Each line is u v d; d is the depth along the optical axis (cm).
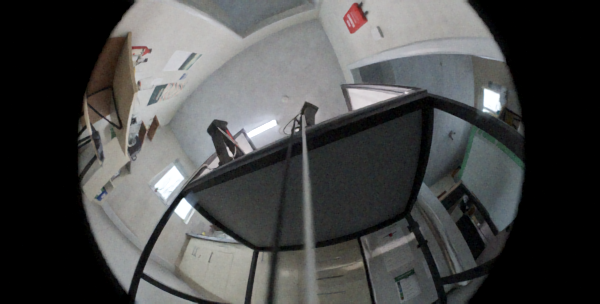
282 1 89.7
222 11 67.7
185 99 152.5
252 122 185.6
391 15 27.4
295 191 47.4
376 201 52.9
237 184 46.2
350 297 39.4
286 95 166.6
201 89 151.7
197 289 52.7
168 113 139.0
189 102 159.8
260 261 85.0
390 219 64.2
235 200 51.7
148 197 95.9
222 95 161.1
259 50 131.8
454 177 200.4
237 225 65.5
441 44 14.5
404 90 36.0
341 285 49.8
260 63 141.9
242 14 96.0
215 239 116.5
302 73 151.2
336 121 33.9
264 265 80.4
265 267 78.3
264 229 65.5
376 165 41.7
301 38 124.9
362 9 40.9
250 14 98.2
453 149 190.1
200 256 96.2
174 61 56.7
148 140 119.4
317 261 69.9
